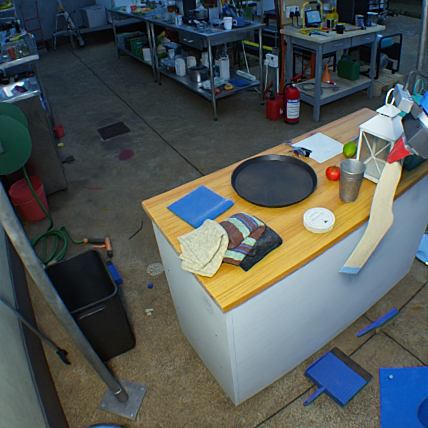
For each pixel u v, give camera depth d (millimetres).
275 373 1243
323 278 1067
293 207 1109
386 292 1609
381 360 1356
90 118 3964
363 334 1439
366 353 1405
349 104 3803
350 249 1091
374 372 1309
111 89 4756
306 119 3555
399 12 8705
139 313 1729
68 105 4386
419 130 615
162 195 1213
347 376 1315
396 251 1402
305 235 995
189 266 919
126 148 3296
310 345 1305
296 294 1007
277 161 1338
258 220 976
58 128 3641
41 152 2513
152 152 3200
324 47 3155
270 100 3528
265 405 1249
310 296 1072
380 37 3908
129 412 1232
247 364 1053
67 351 1505
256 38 6070
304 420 1164
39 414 953
